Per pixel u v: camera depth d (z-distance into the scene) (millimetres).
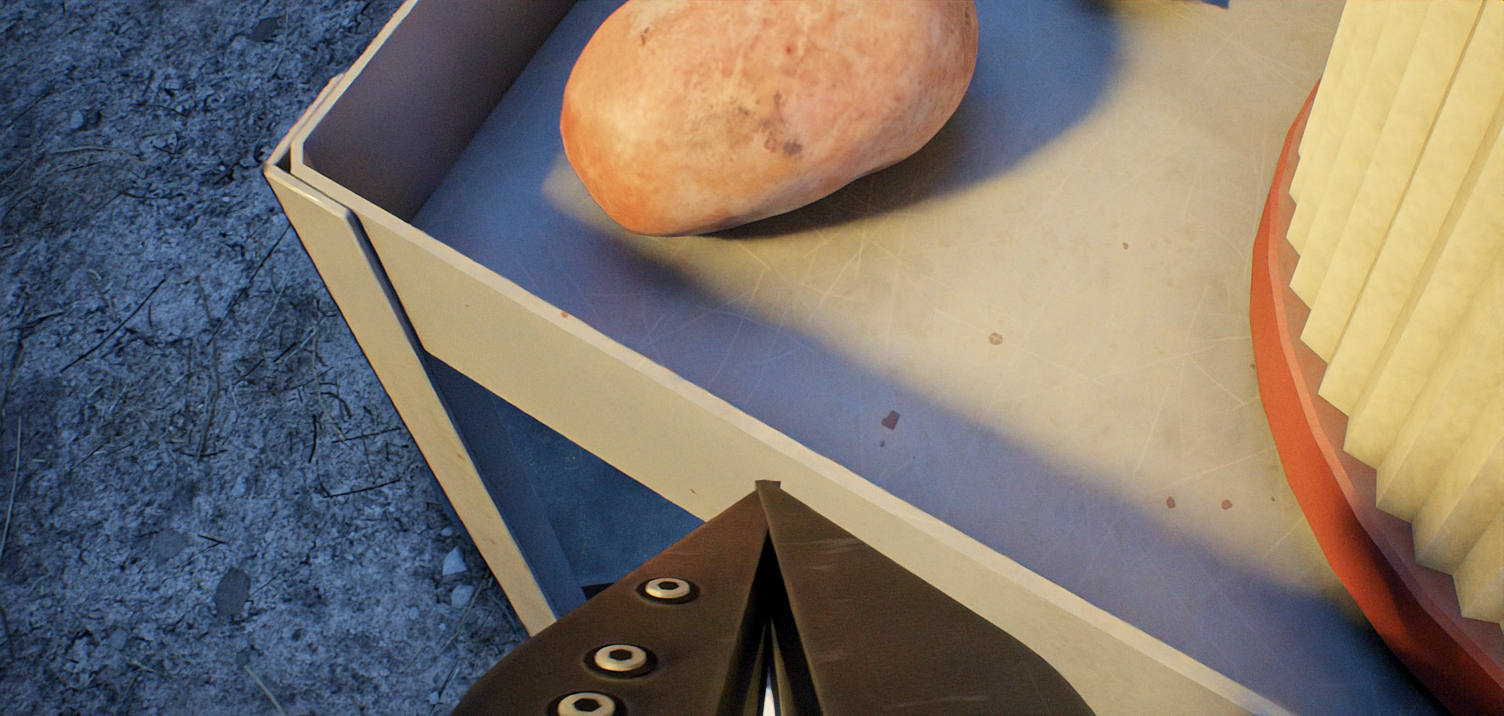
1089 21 323
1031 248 288
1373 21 204
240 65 1559
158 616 1171
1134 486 256
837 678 88
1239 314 274
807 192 271
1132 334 274
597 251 300
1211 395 264
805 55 254
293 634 1149
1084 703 81
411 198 308
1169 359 270
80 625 1173
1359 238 211
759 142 258
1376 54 197
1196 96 307
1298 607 238
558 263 300
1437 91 181
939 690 85
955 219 295
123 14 1645
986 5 330
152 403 1301
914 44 260
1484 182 167
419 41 290
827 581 108
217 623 1161
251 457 1254
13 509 1250
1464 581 202
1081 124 306
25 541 1228
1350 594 227
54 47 1629
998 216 294
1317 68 309
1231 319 273
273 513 1218
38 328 1373
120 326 1361
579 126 269
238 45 1579
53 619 1179
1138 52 316
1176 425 262
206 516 1223
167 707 1121
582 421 265
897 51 259
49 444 1288
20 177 1505
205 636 1155
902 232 294
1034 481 259
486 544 398
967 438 265
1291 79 307
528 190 312
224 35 1593
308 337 1324
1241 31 317
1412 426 202
